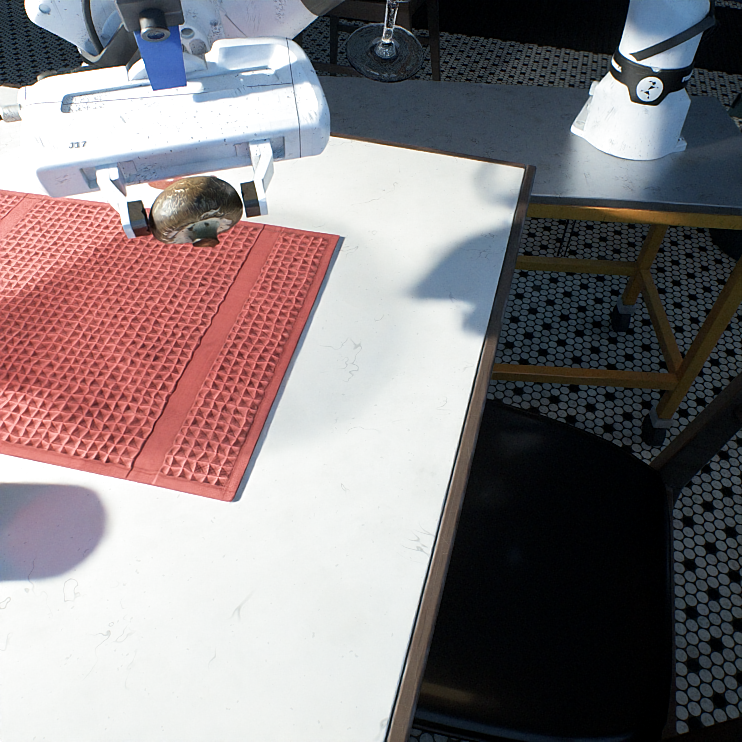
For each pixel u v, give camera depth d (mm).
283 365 493
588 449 805
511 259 591
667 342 1289
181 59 397
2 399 465
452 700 604
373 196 656
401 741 323
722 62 2757
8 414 456
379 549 394
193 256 581
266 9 501
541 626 652
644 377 1223
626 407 1433
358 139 737
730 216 938
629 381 1222
